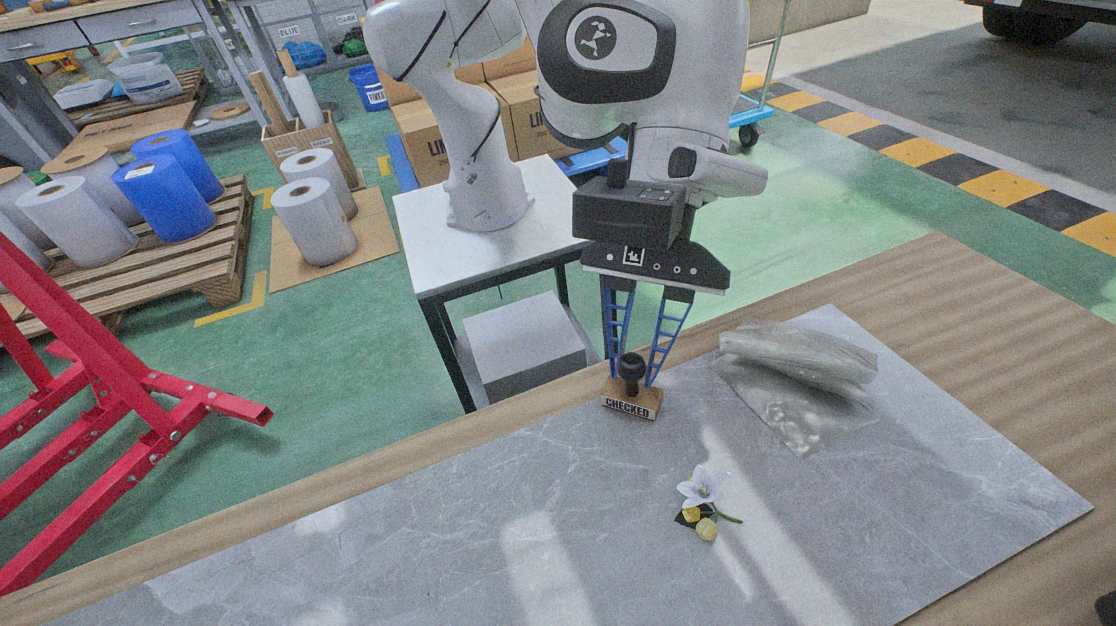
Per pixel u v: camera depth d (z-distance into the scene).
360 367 1.665
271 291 2.035
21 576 1.134
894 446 0.426
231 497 1.358
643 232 0.306
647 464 0.441
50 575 1.255
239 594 0.400
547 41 0.384
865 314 0.544
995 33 3.065
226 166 3.087
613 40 0.371
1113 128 2.200
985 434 0.424
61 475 1.482
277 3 4.701
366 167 2.831
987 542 0.364
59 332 1.214
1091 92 2.466
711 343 0.539
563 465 0.450
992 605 0.338
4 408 1.724
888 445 0.428
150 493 1.399
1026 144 2.188
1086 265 1.614
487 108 0.812
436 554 0.405
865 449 0.427
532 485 0.439
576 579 0.379
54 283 1.315
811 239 1.880
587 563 0.386
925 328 0.520
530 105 2.101
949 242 0.614
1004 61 2.861
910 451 0.421
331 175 2.238
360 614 0.378
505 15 0.729
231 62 2.916
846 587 0.354
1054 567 0.350
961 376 0.472
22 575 1.135
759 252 1.860
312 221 1.986
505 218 0.935
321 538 0.427
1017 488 0.389
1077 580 0.343
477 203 0.910
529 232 0.920
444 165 2.117
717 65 0.383
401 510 0.437
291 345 1.788
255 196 2.724
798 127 2.563
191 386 1.498
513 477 0.447
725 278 0.413
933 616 0.337
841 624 0.338
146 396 1.345
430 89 0.765
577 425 0.480
